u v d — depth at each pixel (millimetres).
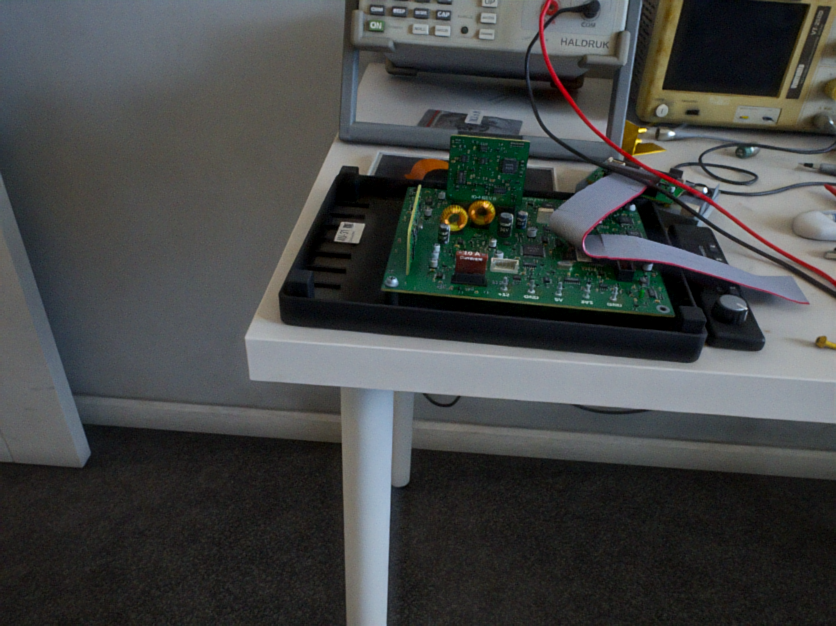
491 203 495
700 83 724
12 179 1064
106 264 1145
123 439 1316
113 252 1131
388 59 830
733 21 688
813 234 554
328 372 426
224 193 1060
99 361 1267
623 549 1173
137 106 989
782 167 684
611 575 1131
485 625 1047
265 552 1130
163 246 1120
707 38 698
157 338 1230
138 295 1178
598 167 623
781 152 718
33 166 1050
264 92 968
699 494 1282
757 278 486
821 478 1330
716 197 584
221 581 1083
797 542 1205
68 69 963
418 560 1134
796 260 522
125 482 1232
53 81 974
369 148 666
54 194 1076
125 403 1311
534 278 448
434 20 596
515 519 1212
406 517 1203
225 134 1006
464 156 494
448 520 1203
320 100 970
